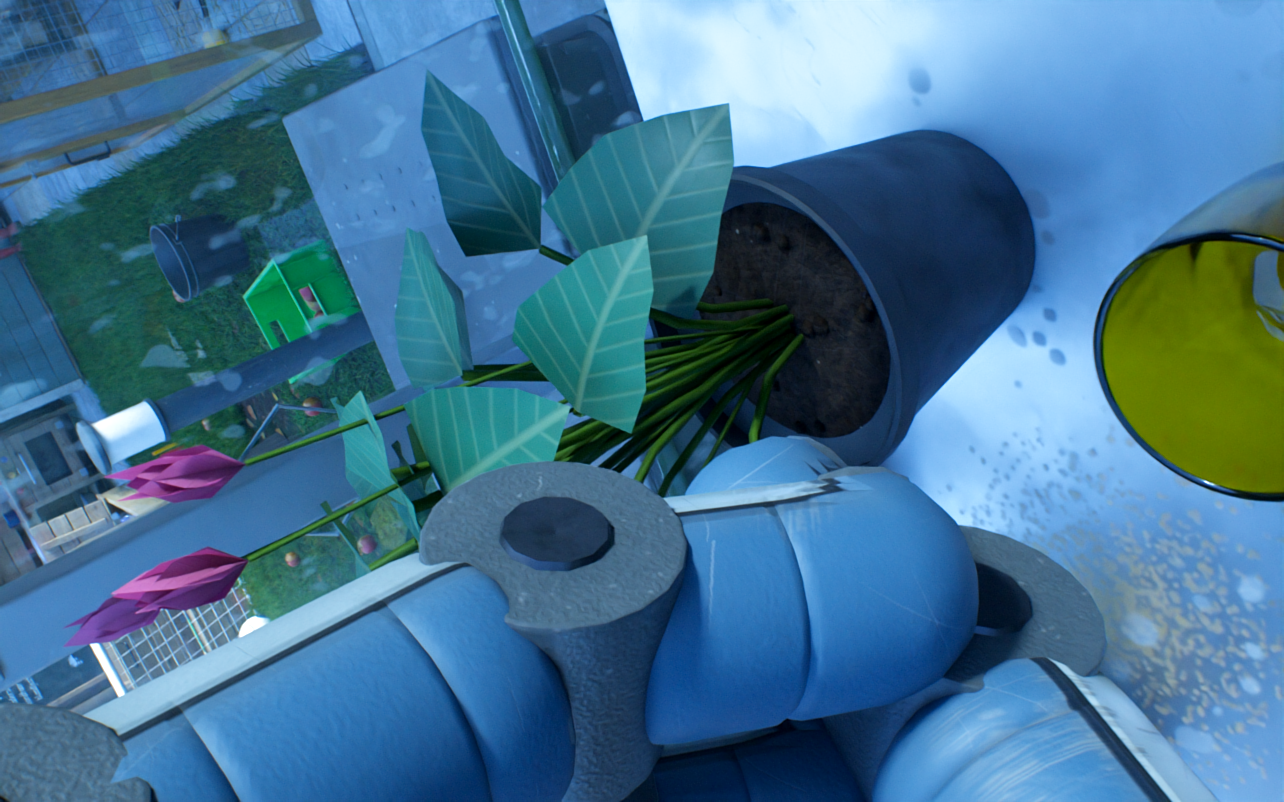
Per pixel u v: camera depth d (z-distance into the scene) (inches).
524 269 33.88
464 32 30.76
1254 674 16.57
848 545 2.70
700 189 11.42
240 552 17.87
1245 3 12.68
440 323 12.66
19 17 158.31
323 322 119.23
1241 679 16.78
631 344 10.67
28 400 257.71
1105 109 14.49
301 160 42.89
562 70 32.51
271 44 98.21
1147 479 16.48
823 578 2.65
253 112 118.63
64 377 262.70
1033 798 2.58
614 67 33.88
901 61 16.52
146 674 231.62
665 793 3.10
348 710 2.09
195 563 9.59
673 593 2.50
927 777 2.79
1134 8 13.66
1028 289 16.59
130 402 235.80
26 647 16.04
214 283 140.89
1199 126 13.69
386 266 41.28
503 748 2.24
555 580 2.46
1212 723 17.55
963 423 18.73
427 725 2.15
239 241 140.40
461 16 83.59
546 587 2.44
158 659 214.60
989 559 3.30
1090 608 3.14
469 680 2.23
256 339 154.59
